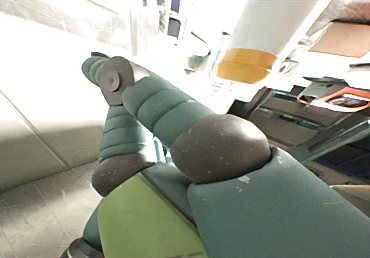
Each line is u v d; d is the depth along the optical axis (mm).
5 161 195
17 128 178
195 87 422
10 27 122
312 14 56
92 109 233
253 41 64
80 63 176
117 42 178
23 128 183
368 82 206
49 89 173
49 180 257
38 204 215
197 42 215
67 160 272
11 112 163
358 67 182
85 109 224
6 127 169
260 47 64
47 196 230
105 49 185
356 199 1838
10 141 183
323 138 1598
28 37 133
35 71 153
